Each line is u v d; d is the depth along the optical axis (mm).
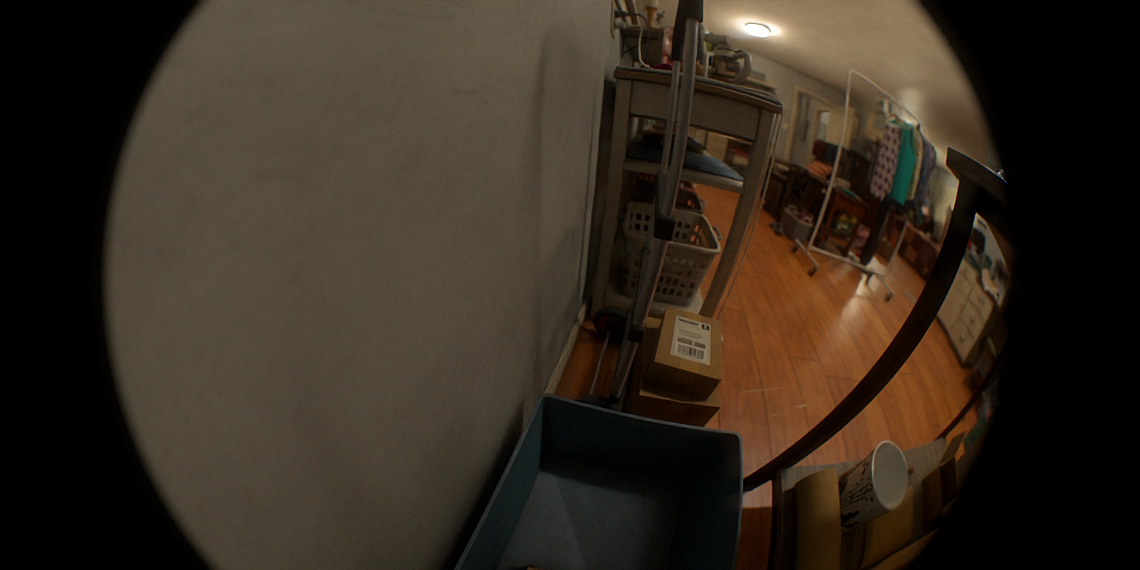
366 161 123
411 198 167
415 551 198
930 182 2001
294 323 98
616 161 748
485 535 311
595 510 513
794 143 5022
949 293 741
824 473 282
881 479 197
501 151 262
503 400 424
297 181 86
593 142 655
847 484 244
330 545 90
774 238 1940
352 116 103
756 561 314
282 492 71
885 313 1101
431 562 230
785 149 3769
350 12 67
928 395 455
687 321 715
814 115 3860
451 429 273
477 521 393
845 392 695
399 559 166
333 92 86
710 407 592
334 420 123
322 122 88
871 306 1174
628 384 831
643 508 509
